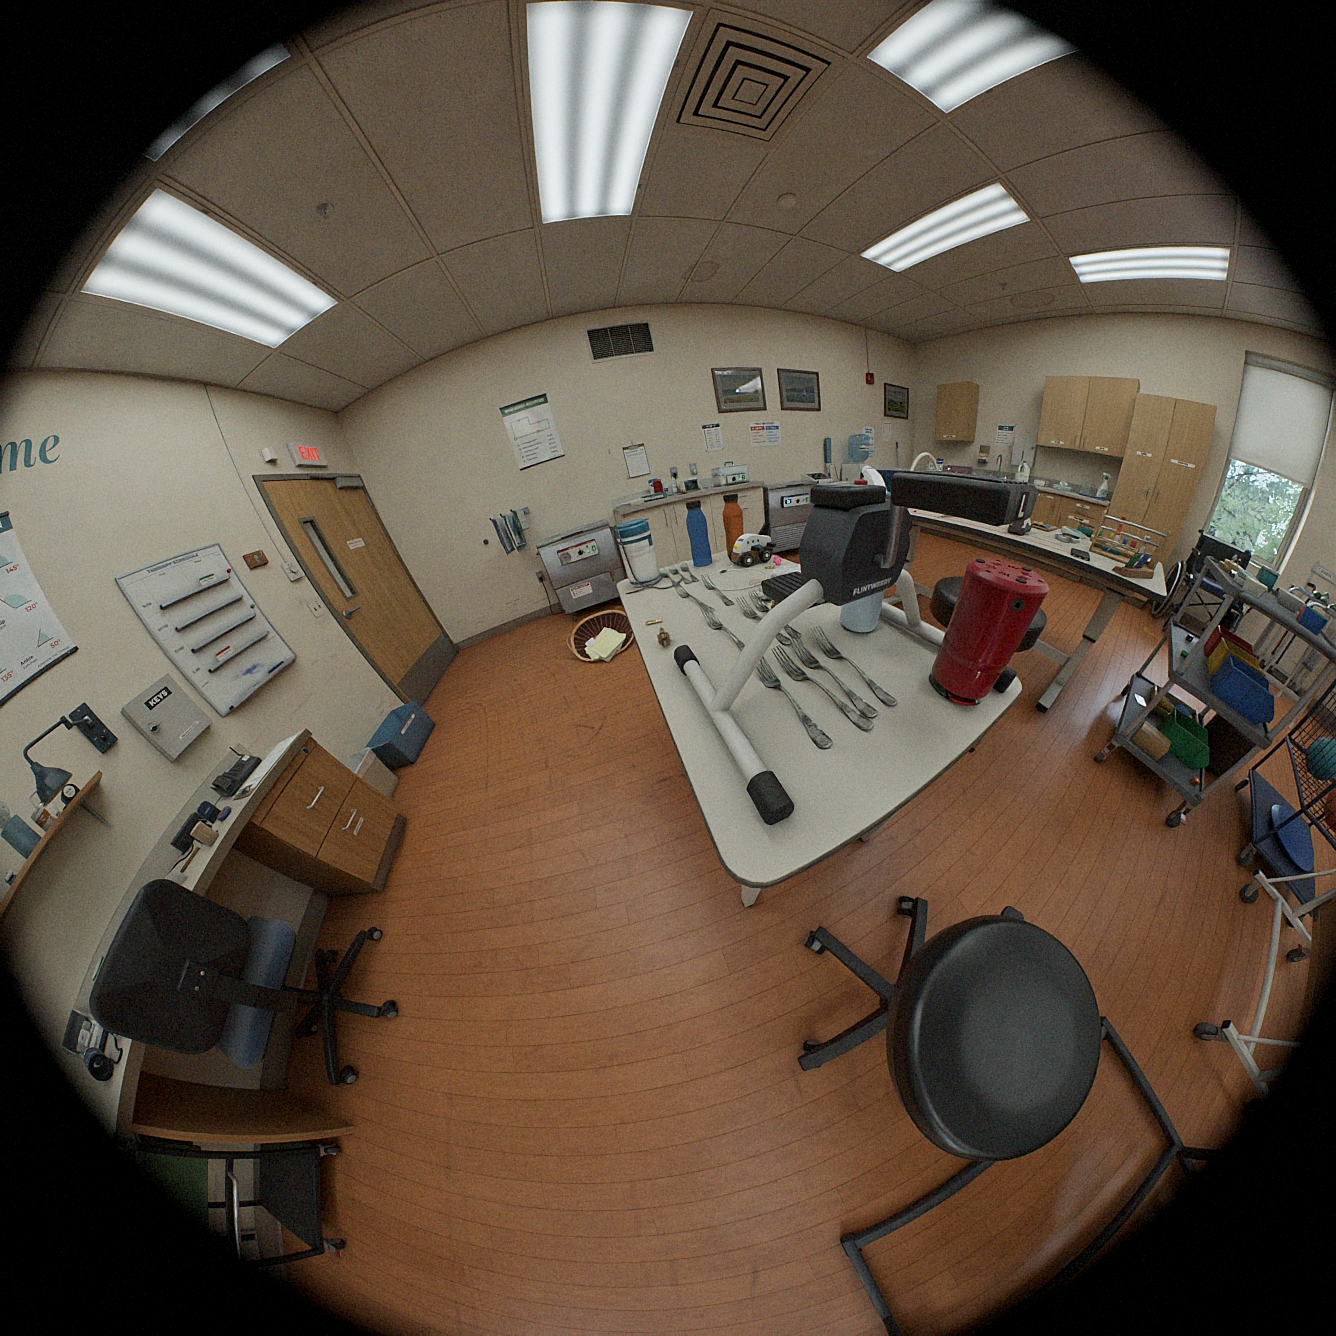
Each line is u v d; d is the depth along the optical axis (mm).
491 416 1763
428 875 828
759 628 294
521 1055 360
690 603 670
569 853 891
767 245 881
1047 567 1671
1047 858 411
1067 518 1283
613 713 1477
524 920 696
